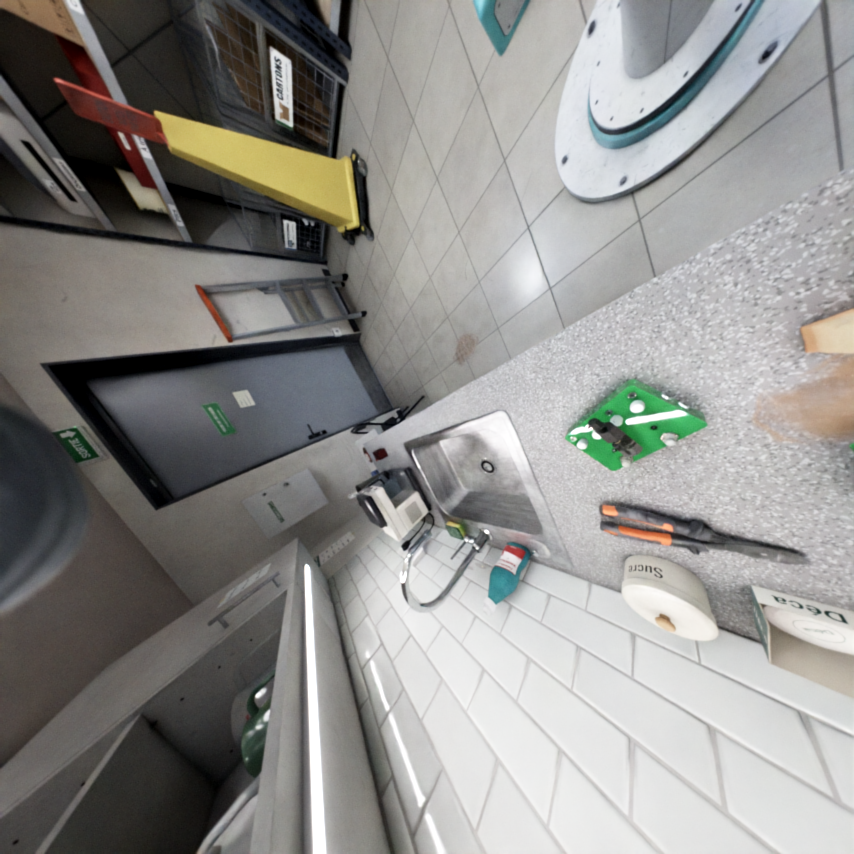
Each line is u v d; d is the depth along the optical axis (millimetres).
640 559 349
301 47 960
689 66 455
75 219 1165
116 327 1190
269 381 1739
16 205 1055
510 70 708
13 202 1051
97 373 1189
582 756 275
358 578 904
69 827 255
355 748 345
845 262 151
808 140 459
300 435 1812
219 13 959
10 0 671
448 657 458
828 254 153
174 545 1180
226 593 722
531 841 240
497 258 994
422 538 524
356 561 1052
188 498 1246
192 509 1248
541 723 316
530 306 988
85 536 882
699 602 279
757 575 262
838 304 159
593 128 596
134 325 1234
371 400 2313
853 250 147
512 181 833
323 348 2079
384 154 1152
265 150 1005
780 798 204
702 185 566
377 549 1066
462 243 1075
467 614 528
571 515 422
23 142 877
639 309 232
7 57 888
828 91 428
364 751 366
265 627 499
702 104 500
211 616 600
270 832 162
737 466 233
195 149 887
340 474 1825
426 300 1406
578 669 350
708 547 275
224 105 1009
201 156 904
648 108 508
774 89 460
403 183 1151
